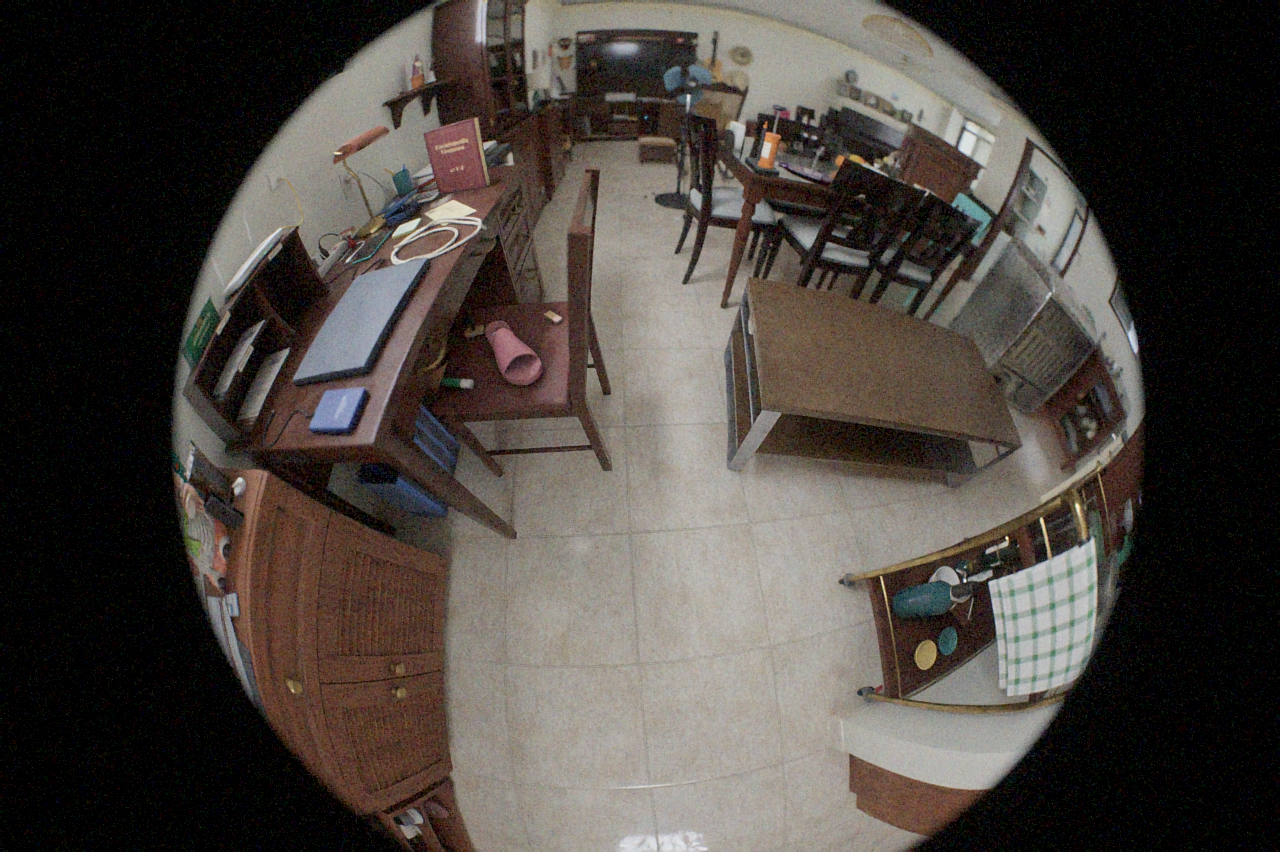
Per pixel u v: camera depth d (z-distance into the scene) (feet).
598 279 5.857
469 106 3.331
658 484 3.863
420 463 1.722
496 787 1.957
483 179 2.688
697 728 2.533
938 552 1.946
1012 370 4.452
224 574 0.602
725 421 4.374
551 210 7.528
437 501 3.263
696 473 3.964
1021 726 0.571
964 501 3.915
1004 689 1.244
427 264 1.906
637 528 3.581
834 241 4.004
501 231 2.922
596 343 3.613
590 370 4.689
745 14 6.442
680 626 3.074
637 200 7.995
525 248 3.812
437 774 1.582
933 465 3.601
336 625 1.310
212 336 0.643
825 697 2.670
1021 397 4.760
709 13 6.744
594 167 2.025
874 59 7.087
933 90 7.395
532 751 2.274
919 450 3.707
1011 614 1.015
